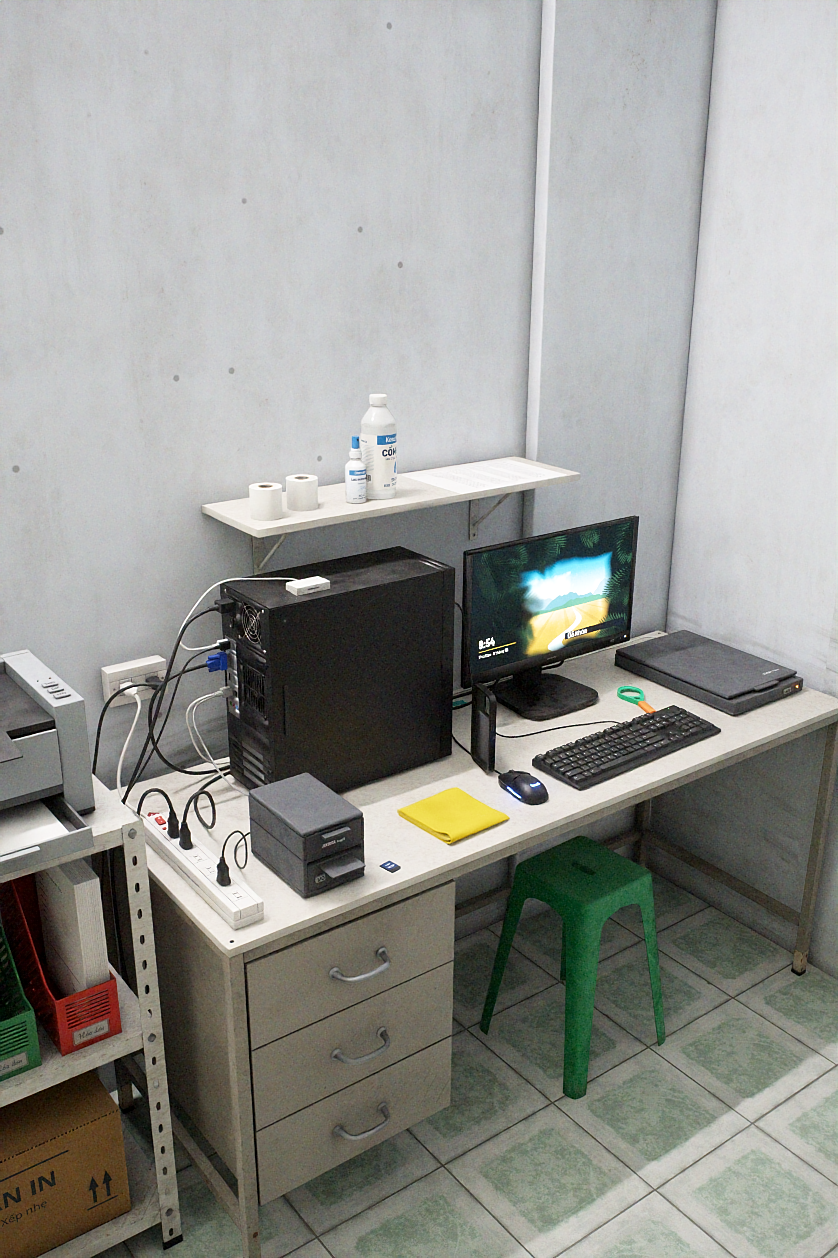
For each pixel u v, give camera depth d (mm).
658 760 2402
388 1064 2091
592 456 2799
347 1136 2040
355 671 2181
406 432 2499
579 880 2525
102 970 1935
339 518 2191
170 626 2292
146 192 2015
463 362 2536
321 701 2154
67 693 1814
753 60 2579
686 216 2757
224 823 2146
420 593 2222
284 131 2134
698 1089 2559
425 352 2468
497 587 2474
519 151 2462
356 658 2174
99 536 2148
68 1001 1894
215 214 2102
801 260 2590
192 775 2322
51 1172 1979
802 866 2943
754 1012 2806
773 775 2959
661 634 3094
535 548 2508
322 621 2102
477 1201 2267
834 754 2717
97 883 1881
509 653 2553
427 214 2371
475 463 2622
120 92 1939
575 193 2535
